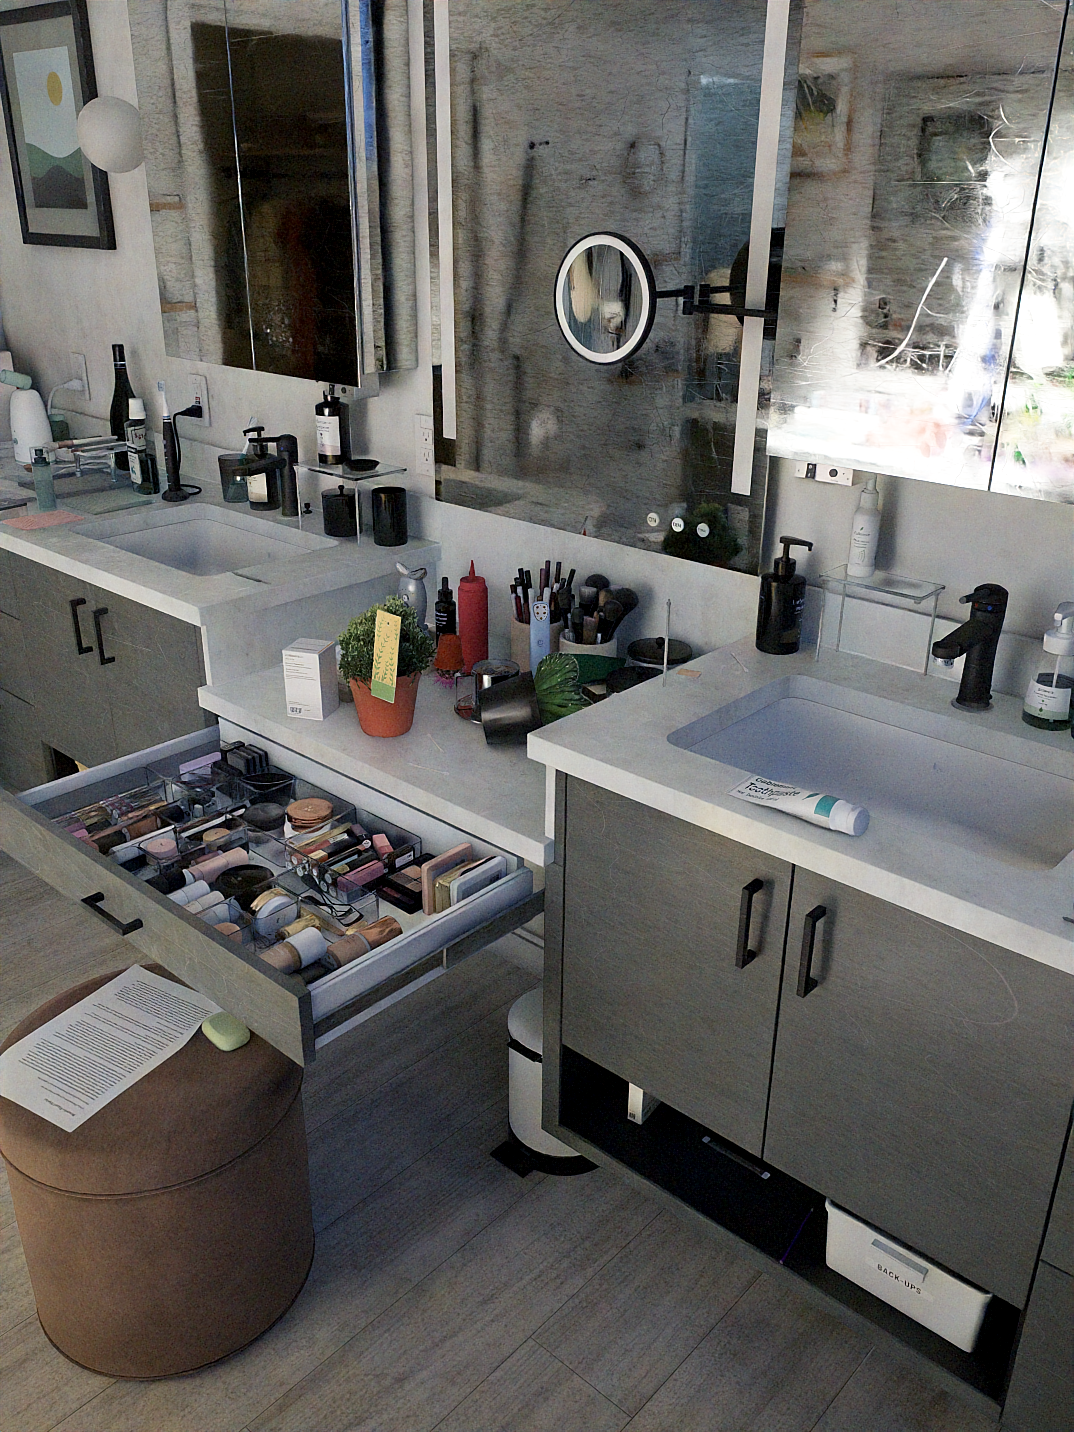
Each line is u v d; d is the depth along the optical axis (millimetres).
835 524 1821
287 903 1615
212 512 2687
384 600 2357
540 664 1913
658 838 1492
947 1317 1455
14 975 2600
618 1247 1946
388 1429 1657
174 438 2672
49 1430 1651
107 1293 1630
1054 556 1616
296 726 1957
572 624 2050
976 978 1246
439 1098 2261
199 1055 1685
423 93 2112
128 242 2851
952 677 1753
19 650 2610
